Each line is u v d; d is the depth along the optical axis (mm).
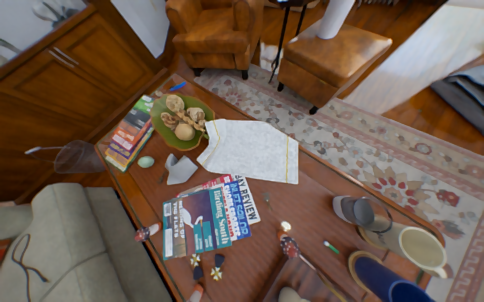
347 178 399
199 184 497
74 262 548
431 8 1184
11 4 799
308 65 755
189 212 432
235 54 1046
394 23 1207
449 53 997
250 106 1187
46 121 997
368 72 1078
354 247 346
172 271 408
